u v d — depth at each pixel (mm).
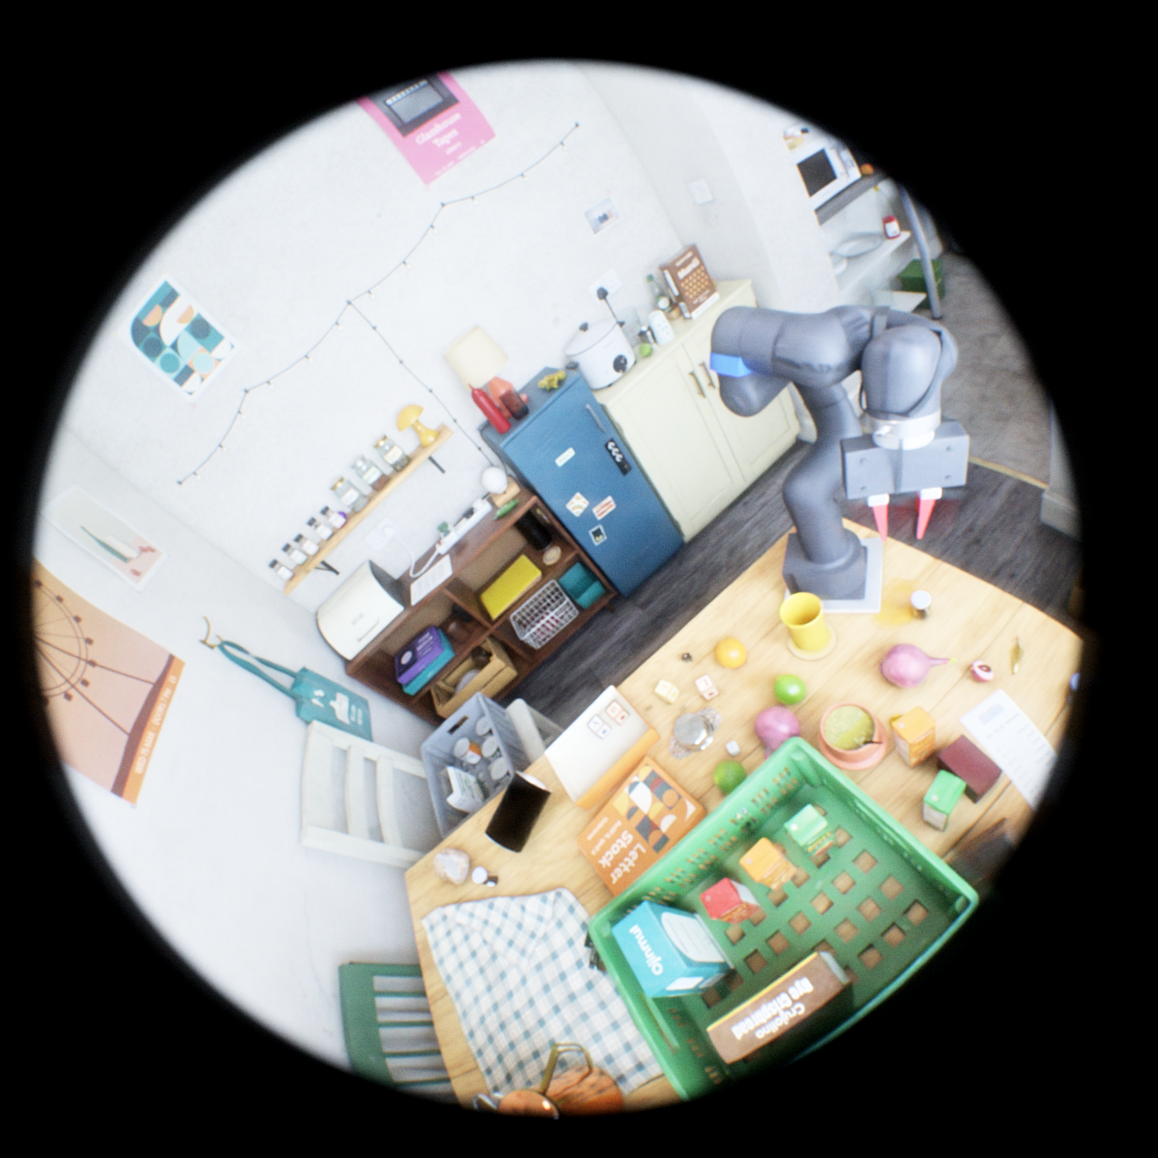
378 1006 877
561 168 1556
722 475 2082
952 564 1438
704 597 1993
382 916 1096
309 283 1445
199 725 1070
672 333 1711
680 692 943
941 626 715
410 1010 929
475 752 1506
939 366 408
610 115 1508
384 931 1063
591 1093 517
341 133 1242
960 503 1535
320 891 1008
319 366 1580
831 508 731
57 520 1033
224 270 1318
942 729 630
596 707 1000
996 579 1317
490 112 1375
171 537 1494
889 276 2346
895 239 1875
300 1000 750
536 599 2404
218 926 741
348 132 1250
